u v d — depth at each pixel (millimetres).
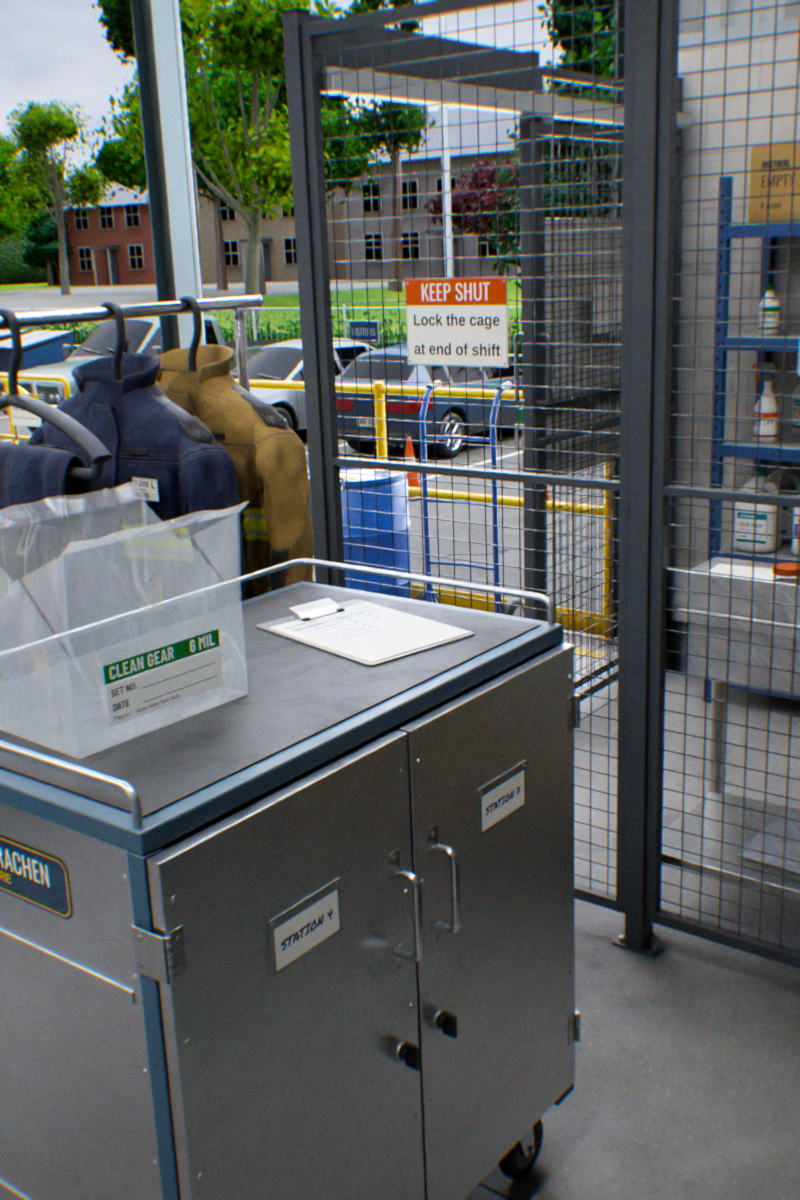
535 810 2111
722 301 4434
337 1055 1752
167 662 1725
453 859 1845
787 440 4591
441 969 1941
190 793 1522
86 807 1501
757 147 4281
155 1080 1528
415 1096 1930
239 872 1537
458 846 1932
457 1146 2054
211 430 2757
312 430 3411
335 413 3389
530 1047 2212
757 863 3082
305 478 2760
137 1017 1527
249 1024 1591
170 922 1453
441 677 1905
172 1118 1533
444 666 1945
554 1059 2294
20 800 1563
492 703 1955
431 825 1864
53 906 1582
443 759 1866
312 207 3242
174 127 6574
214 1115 1561
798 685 2822
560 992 2277
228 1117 1583
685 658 2978
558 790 2167
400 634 2099
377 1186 1879
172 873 1445
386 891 1794
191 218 6797
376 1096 1844
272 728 1719
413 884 1775
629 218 2725
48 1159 1744
